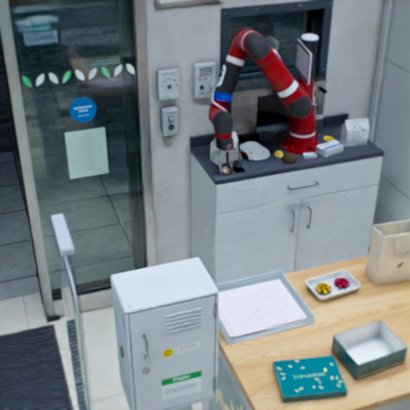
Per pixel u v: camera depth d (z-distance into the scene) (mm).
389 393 2096
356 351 2255
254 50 3017
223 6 3226
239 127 3504
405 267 2566
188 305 1874
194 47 3280
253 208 3389
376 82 3722
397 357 2173
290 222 3519
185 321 1895
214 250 3464
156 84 3309
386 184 3853
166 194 3650
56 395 3228
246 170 3316
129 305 1830
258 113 3862
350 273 2642
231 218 3373
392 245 2493
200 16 3211
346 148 3530
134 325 1843
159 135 3456
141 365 1927
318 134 3683
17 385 3285
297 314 2401
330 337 2322
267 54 3027
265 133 3503
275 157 3440
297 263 3684
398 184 3735
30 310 3787
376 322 2282
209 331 1952
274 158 3430
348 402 2065
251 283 2589
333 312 2437
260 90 3437
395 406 2136
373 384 2130
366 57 3650
